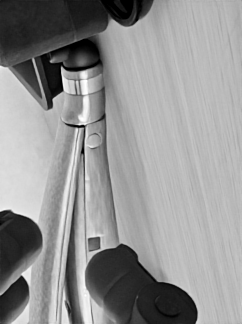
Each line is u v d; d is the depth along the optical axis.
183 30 0.262
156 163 0.360
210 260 0.339
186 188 0.331
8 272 0.118
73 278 0.424
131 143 0.388
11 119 0.621
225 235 0.306
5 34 0.317
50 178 0.398
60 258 0.405
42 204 0.408
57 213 0.396
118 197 0.469
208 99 0.266
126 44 0.330
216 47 0.242
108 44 0.356
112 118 0.405
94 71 0.369
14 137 0.628
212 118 0.269
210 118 0.271
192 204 0.332
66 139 0.383
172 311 0.125
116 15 0.289
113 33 0.342
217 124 0.267
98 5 0.330
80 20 0.328
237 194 0.276
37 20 0.321
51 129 0.604
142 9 0.265
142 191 0.406
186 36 0.262
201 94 0.270
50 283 0.411
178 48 0.274
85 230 0.407
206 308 0.378
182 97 0.290
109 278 0.131
